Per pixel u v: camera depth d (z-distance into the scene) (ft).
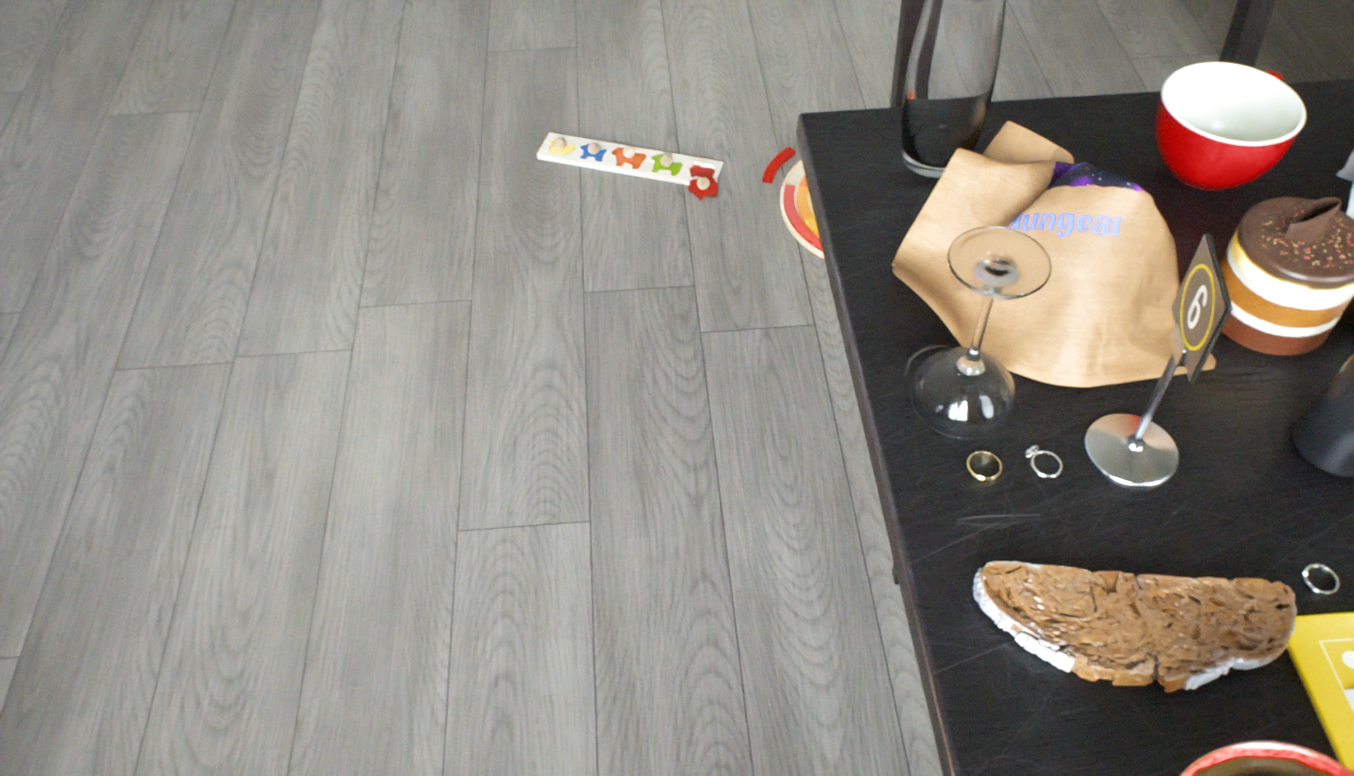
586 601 4.982
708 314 6.110
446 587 5.038
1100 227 2.493
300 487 5.405
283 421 5.670
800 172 6.853
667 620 4.915
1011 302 2.639
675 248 6.453
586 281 6.289
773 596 4.984
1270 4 4.347
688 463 5.464
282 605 4.991
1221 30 7.790
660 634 4.872
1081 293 2.513
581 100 7.383
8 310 6.207
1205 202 2.939
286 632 4.904
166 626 4.931
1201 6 7.988
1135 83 7.409
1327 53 7.593
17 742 4.597
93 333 6.085
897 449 2.435
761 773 4.470
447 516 5.285
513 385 5.803
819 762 4.495
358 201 6.761
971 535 2.290
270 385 5.826
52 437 5.624
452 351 5.962
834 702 4.658
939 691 2.075
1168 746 1.999
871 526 5.214
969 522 2.311
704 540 5.178
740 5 8.092
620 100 7.377
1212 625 2.098
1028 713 2.043
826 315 6.091
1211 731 2.016
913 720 4.603
